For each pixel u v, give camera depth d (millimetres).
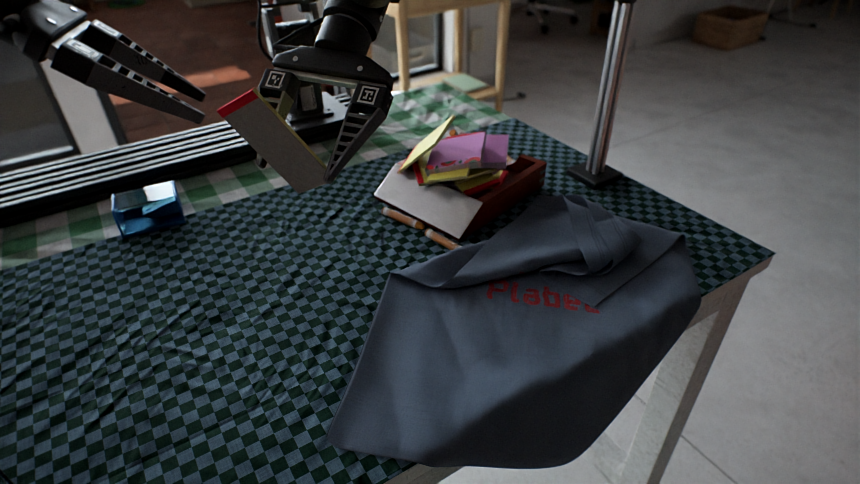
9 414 495
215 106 3103
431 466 452
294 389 511
